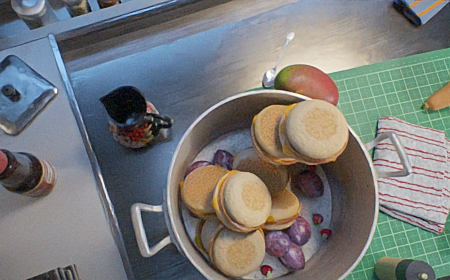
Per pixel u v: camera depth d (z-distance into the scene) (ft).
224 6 3.067
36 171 2.257
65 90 2.707
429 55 2.920
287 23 2.923
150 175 2.626
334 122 1.952
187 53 2.829
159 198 2.597
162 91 2.757
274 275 2.512
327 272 2.115
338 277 1.952
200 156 2.656
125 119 2.660
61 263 2.465
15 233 2.489
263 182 2.225
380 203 2.563
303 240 2.421
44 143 2.620
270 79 2.817
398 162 2.633
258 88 2.792
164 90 2.760
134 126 2.314
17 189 2.230
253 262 2.236
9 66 2.684
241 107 2.289
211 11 3.052
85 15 2.833
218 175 2.354
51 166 2.495
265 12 2.933
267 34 2.896
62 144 2.625
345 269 1.977
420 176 2.621
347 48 2.906
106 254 2.491
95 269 2.469
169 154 2.664
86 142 2.611
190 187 2.314
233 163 2.346
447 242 2.631
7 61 2.694
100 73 2.760
